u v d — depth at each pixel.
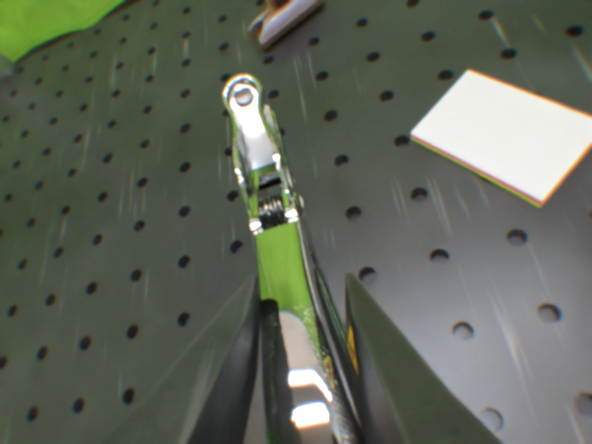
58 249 0.440
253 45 0.466
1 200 0.517
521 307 0.258
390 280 0.295
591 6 0.332
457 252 0.287
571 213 0.271
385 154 0.342
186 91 0.478
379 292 0.295
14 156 0.550
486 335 0.258
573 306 0.248
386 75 0.378
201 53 0.496
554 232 0.269
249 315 0.083
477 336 0.260
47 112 0.568
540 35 0.337
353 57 0.402
